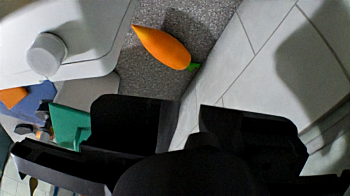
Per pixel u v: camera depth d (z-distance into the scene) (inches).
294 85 5.57
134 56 13.55
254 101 7.54
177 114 5.37
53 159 3.04
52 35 4.97
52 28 4.88
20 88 15.36
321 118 4.40
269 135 3.03
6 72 6.16
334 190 2.71
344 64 3.71
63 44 5.29
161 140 3.81
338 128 4.00
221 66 11.00
